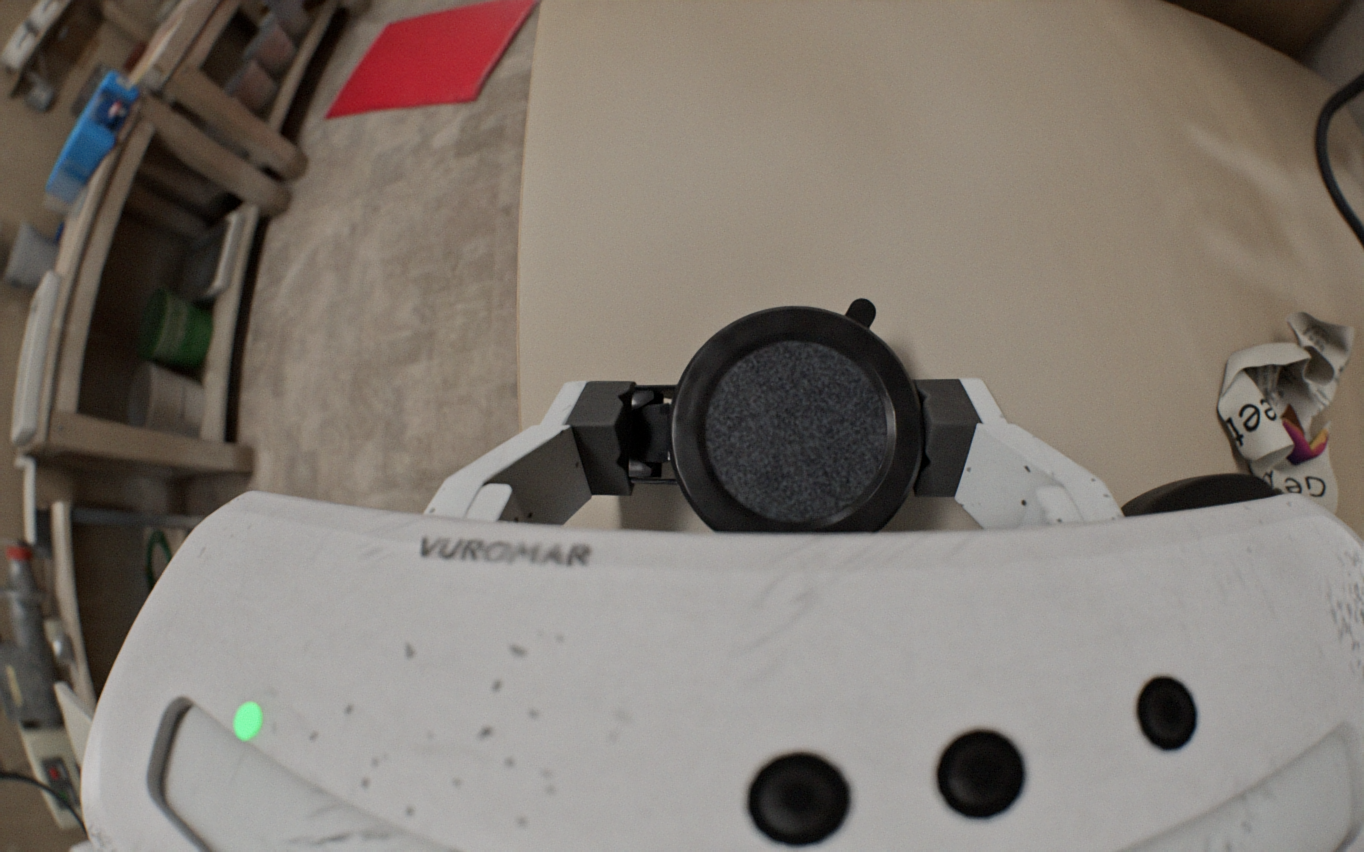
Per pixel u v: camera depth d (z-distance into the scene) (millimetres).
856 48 126
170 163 1103
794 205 119
